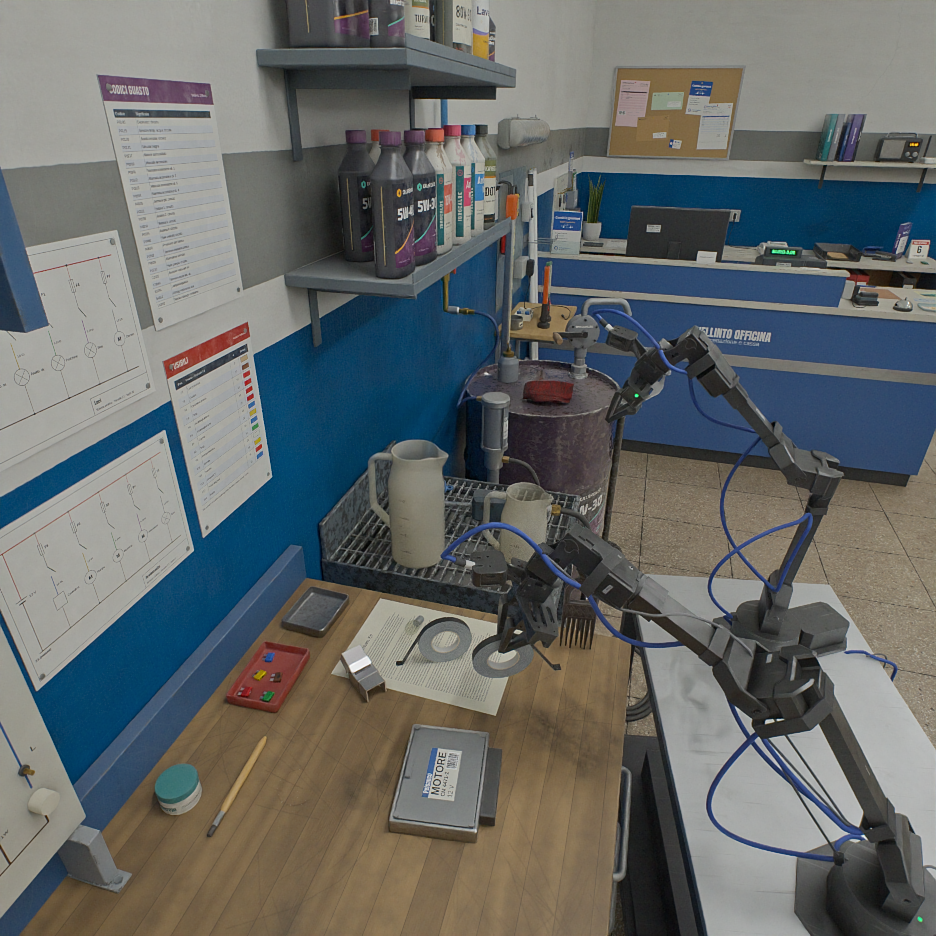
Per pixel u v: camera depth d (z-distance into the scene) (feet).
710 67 14.968
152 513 3.002
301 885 2.660
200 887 2.647
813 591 4.993
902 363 10.624
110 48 2.440
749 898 3.012
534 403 7.502
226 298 3.310
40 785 2.350
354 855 2.771
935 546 10.006
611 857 2.778
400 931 2.515
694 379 11.645
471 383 8.056
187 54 2.824
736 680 2.595
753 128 15.343
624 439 12.641
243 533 3.775
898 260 15.084
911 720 3.925
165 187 2.799
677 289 10.989
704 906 2.978
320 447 4.574
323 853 2.776
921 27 13.736
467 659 3.779
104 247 2.532
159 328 2.881
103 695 2.870
